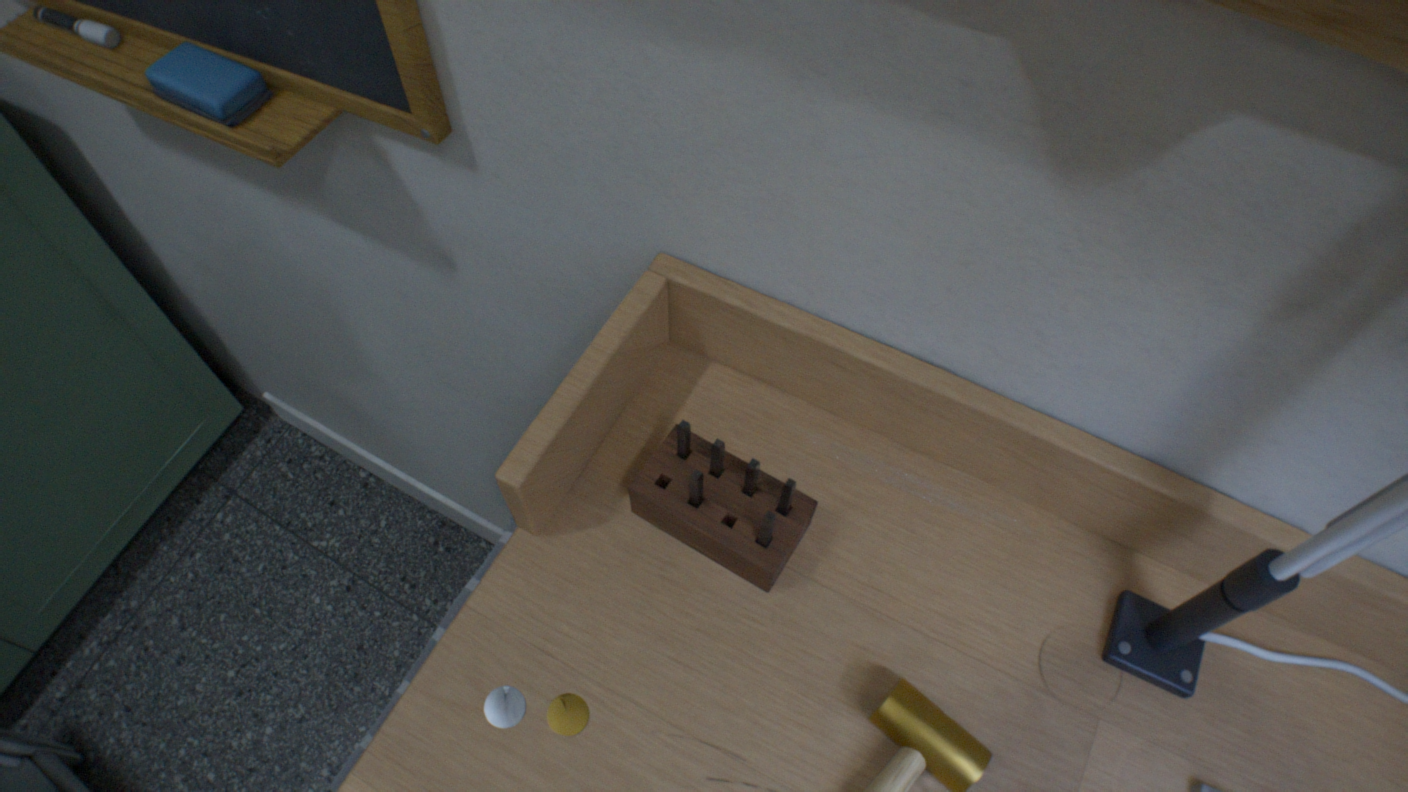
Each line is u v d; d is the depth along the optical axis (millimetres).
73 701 1317
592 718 451
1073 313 405
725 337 550
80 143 1001
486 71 489
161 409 1347
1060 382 449
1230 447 415
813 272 487
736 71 396
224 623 1402
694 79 414
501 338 788
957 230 404
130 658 1362
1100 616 476
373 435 1368
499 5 438
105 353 1195
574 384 484
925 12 320
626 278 595
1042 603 482
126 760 1265
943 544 505
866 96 369
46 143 1085
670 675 464
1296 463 396
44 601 1254
